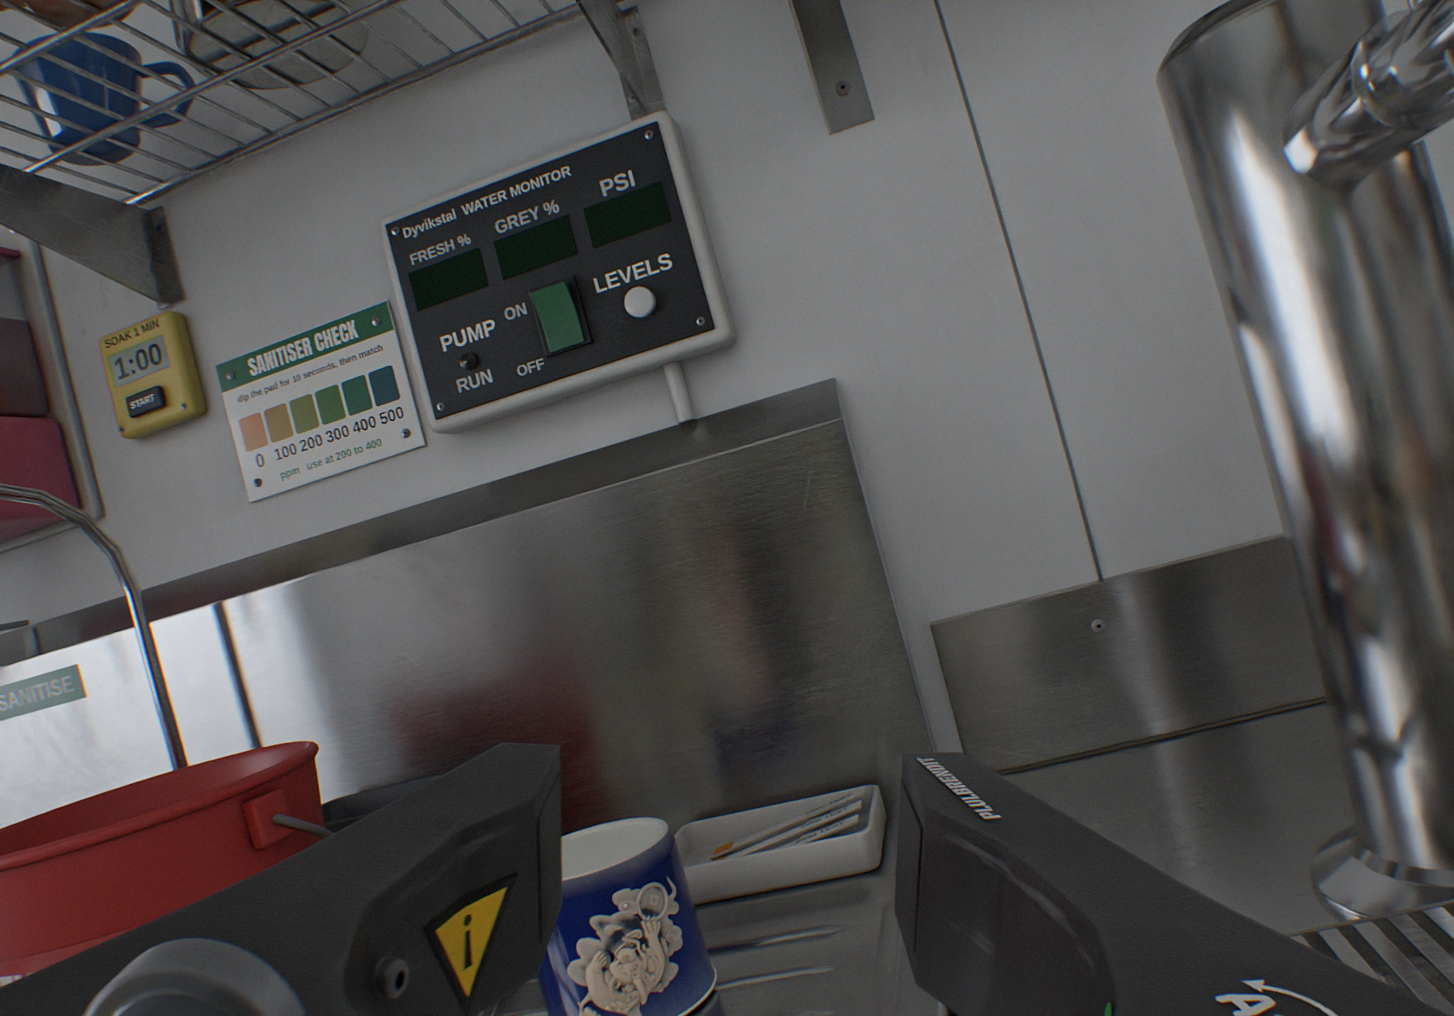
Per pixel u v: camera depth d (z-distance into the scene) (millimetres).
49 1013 82
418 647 677
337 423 721
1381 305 318
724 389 663
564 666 655
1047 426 621
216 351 745
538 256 645
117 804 557
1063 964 106
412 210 666
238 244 736
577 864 447
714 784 638
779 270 651
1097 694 610
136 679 729
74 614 769
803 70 641
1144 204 601
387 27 702
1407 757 332
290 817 459
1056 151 611
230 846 440
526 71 681
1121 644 606
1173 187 597
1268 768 507
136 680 729
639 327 634
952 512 636
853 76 633
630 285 634
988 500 631
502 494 675
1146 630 602
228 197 736
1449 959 271
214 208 739
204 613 713
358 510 726
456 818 125
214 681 714
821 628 618
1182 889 107
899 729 611
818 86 638
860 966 437
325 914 101
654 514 637
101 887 409
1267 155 329
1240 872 407
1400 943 303
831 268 644
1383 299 318
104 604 763
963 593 637
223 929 97
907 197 632
